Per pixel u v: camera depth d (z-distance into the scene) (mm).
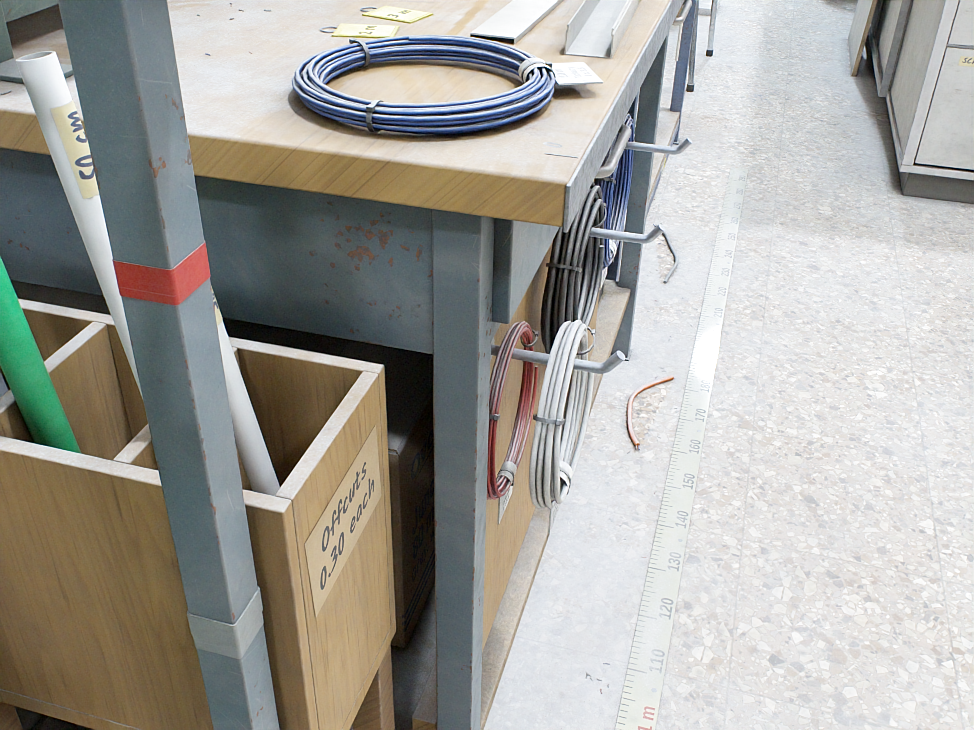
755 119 3216
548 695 1297
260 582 601
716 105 3328
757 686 1315
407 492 1044
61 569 654
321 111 664
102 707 735
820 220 2565
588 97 725
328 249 697
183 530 523
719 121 3194
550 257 1019
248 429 689
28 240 774
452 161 615
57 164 520
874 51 3536
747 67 3706
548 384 801
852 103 3372
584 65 750
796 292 2235
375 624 779
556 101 716
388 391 1072
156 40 390
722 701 1294
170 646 666
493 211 616
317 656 659
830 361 1994
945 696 1307
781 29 4182
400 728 1061
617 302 1851
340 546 665
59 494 611
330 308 724
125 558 627
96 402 735
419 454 1067
